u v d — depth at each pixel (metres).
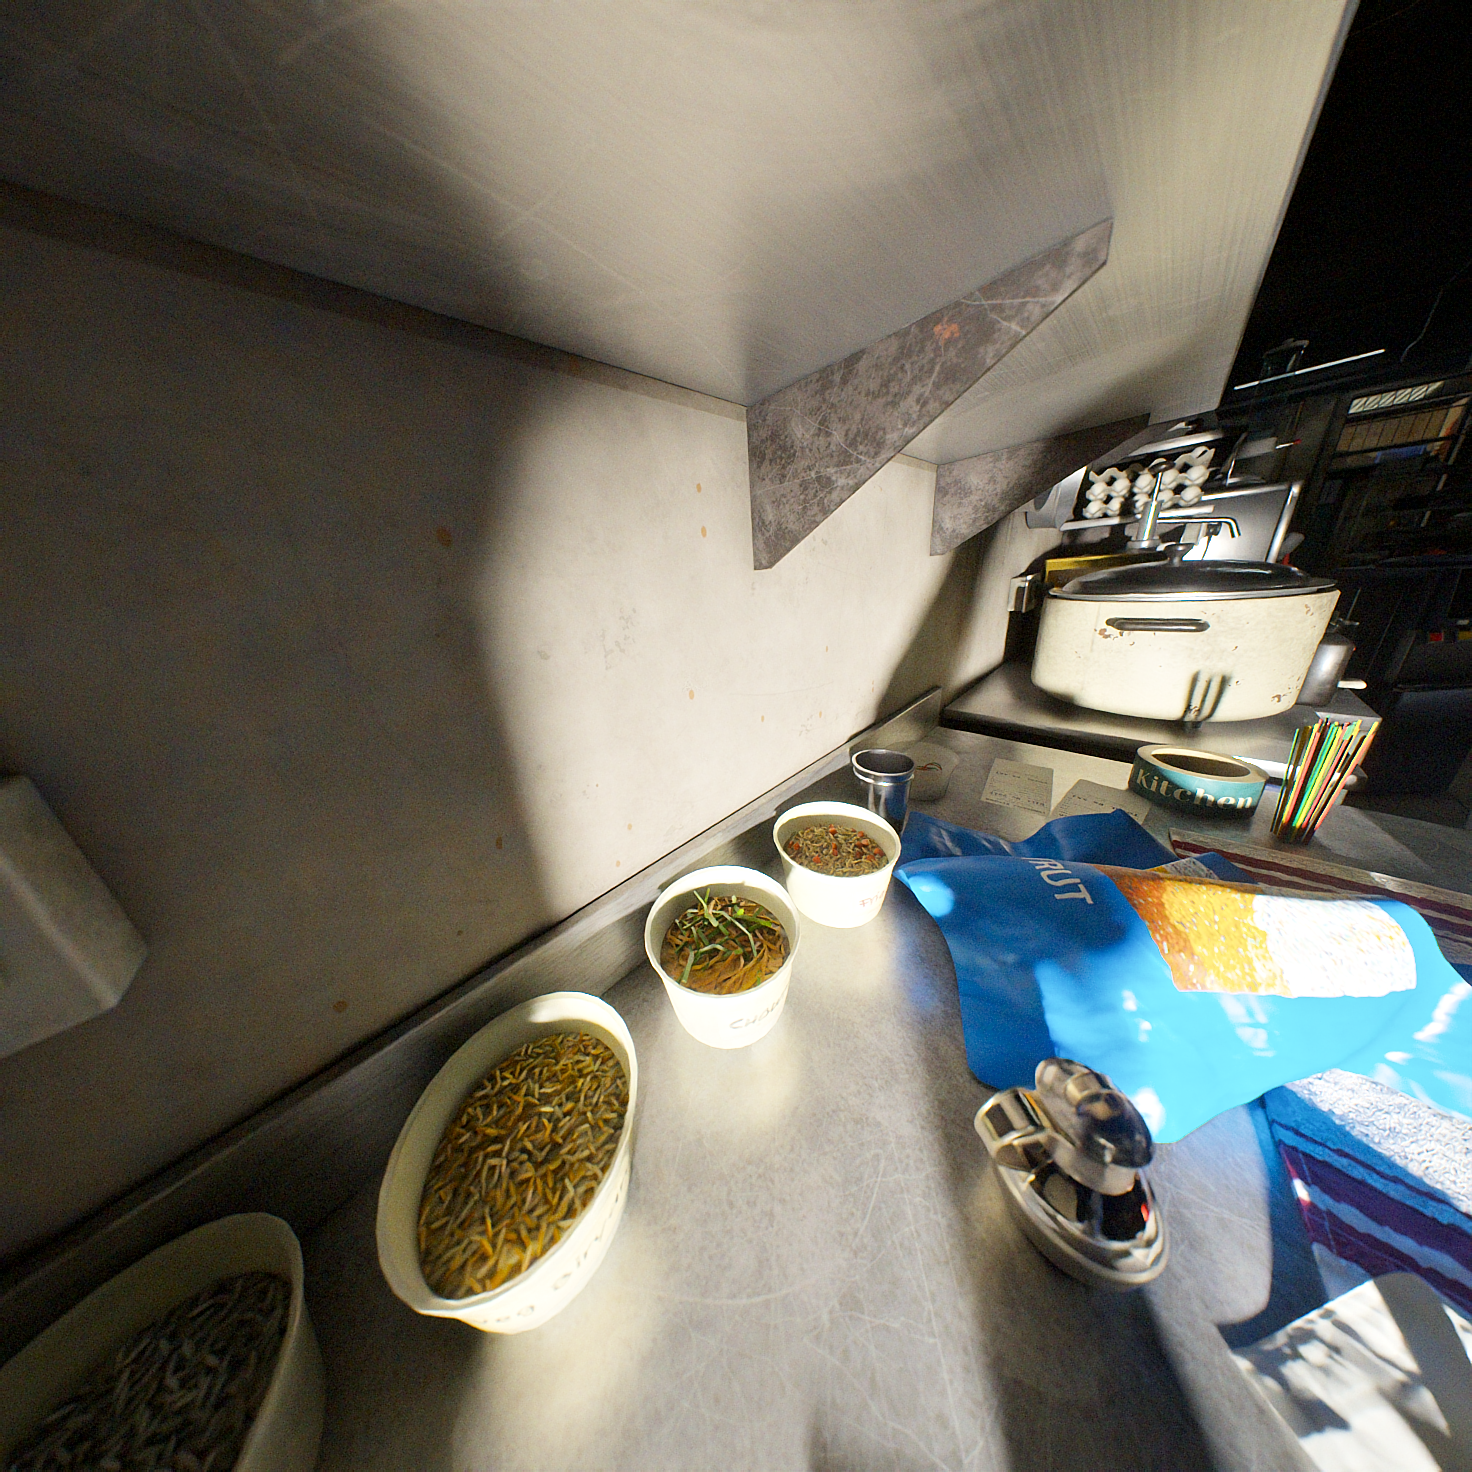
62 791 0.145
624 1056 0.228
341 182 0.128
